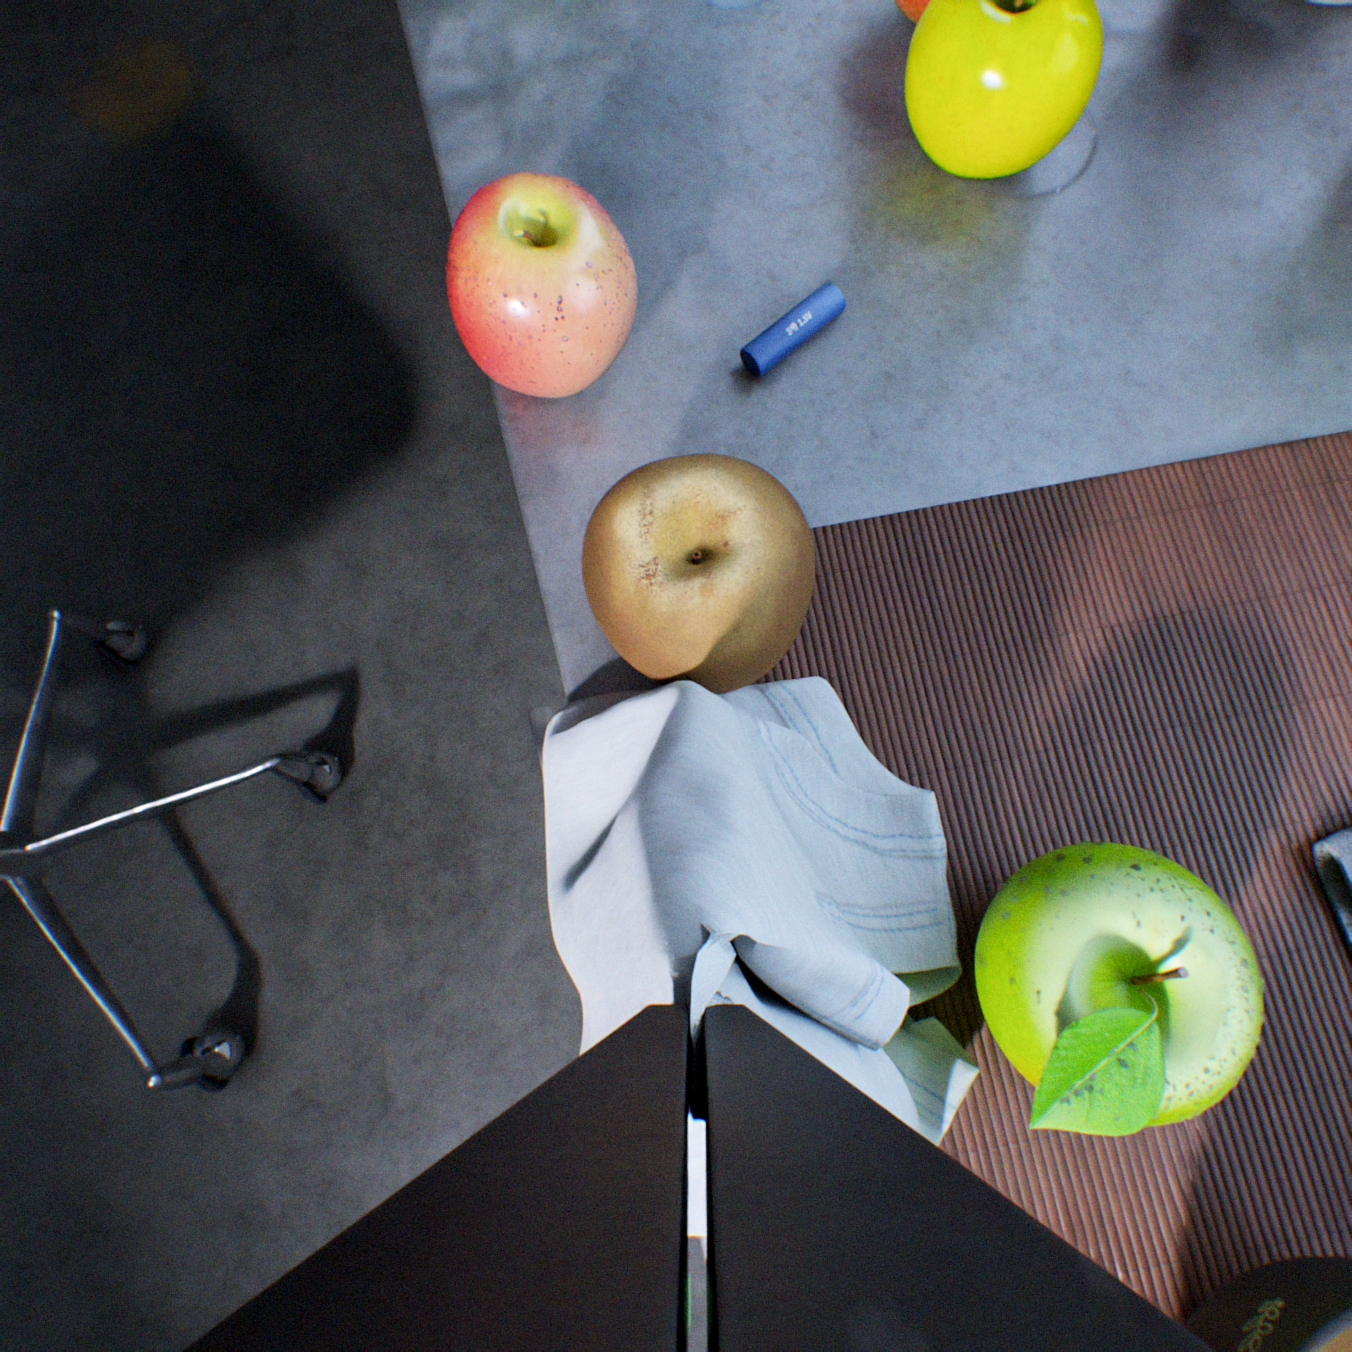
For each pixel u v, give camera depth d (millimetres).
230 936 1149
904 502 360
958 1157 292
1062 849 274
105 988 969
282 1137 1083
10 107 1533
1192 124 405
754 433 370
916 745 329
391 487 1314
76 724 1232
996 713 331
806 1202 54
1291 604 339
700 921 126
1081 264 387
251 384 1369
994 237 392
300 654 1249
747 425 371
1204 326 377
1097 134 405
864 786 324
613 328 335
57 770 1216
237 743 1217
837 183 403
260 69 1537
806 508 360
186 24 1571
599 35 431
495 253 312
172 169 1485
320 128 1498
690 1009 109
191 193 1471
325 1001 1124
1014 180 400
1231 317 377
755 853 159
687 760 207
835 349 380
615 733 302
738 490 287
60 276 1435
